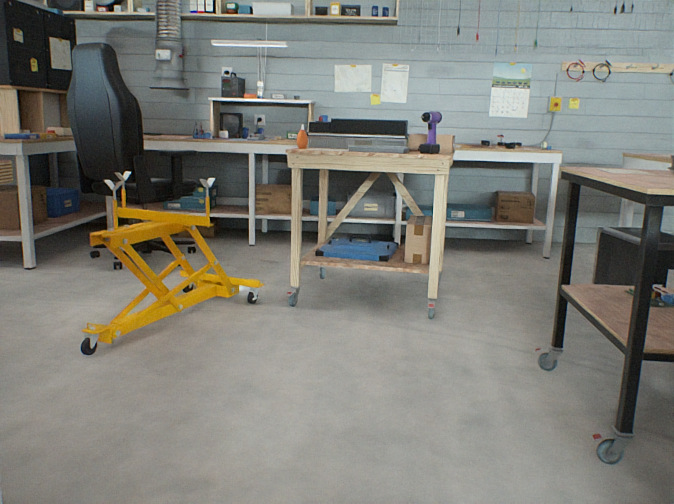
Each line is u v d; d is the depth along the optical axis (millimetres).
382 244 3499
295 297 3207
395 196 4776
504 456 1829
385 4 4971
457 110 5096
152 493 1600
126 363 2428
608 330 1890
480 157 4450
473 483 1687
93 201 5392
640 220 5170
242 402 2126
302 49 5086
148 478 1666
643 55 4903
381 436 1924
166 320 2950
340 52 5070
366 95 5124
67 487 1615
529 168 5149
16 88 4030
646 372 2491
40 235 3911
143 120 5300
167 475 1682
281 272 3934
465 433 1958
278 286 3604
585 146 5082
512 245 5037
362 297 3430
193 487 1631
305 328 2895
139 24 5140
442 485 1673
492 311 3243
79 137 3827
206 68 5173
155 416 2009
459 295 3527
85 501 1559
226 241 4860
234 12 4923
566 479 1719
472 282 3825
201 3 4887
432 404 2153
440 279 3875
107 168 3778
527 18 4915
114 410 2041
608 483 1706
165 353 2542
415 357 2578
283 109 5197
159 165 5371
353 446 1860
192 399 2137
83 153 3852
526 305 3370
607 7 4856
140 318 2693
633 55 4913
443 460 1797
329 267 4104
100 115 3654
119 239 2513
